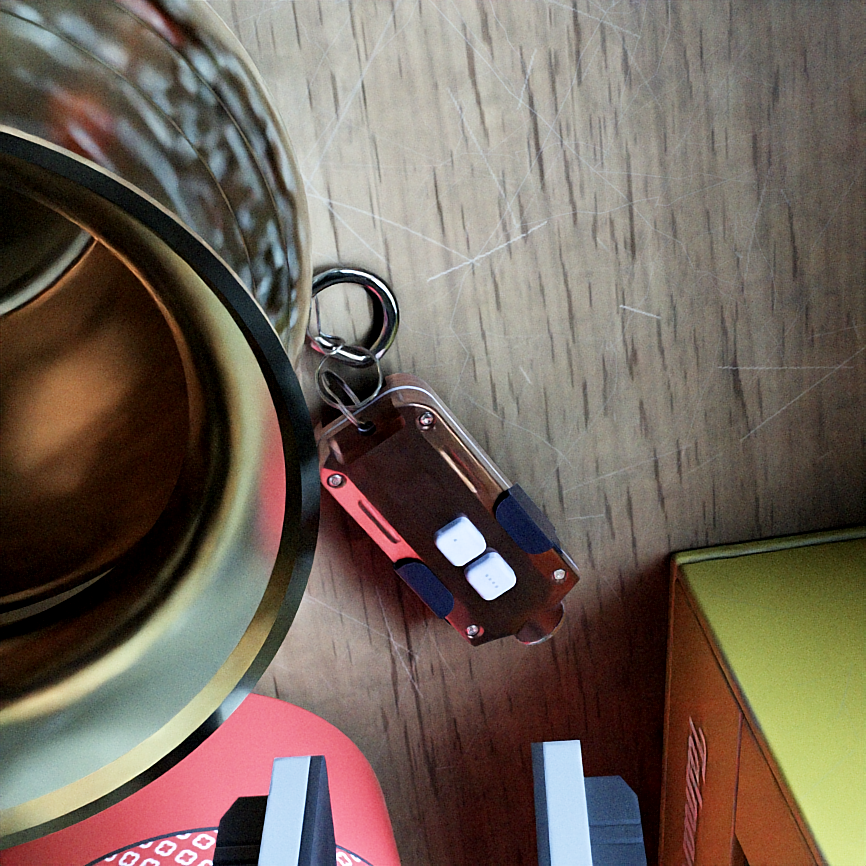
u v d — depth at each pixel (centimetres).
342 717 40.2
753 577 38.6
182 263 21.9
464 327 35.7
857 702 35.6
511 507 36.1
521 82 33.3
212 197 25.5
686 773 40.5
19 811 25.7
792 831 33.8
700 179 35.0
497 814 42.6
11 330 33.5
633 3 32.9
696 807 39.9
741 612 37.8
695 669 38.7
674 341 36.8
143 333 32.5
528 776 42.1
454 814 42.3
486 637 37.7
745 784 36.3
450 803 42.1
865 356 37.8
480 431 37.1
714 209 35.4
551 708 41.2
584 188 34.7
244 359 22.9
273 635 24.6
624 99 33.9
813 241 36.2
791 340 37.3
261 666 24.8
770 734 35.0
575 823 25.5
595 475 38.1
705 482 38.7
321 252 34.4
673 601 39.8
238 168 25.9
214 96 25.6
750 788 36.0
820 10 33.7
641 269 35.8
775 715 35.4
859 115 34.9
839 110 34.8
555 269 35.4
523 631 37.9
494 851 43.2
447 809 42.2
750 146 34.8
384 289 34.8
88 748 25.7
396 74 32.8
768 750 34.7
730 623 37.5
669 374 37.2
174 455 31.3
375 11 32.2
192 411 24.8
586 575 39.4
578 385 36.9
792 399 38.0
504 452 37.4
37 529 31.8
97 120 24.1
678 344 36.8
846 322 37.3
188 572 25.2
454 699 40.5
